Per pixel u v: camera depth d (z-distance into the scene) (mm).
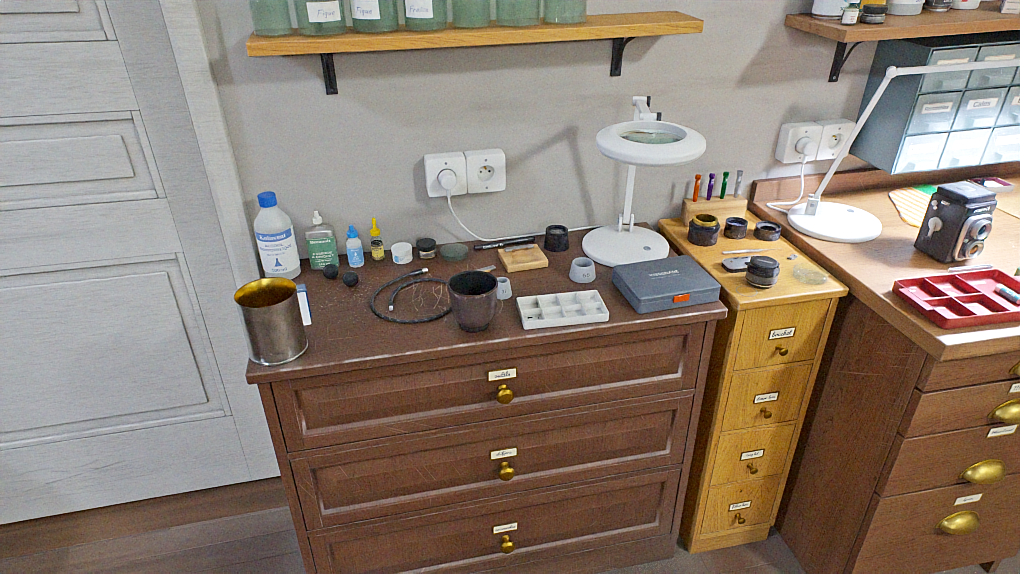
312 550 1352
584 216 1539
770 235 1452
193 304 1558
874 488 1336
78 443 1680
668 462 1455
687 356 1306
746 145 1537
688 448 1444
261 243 1307
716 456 1476
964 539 1468
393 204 1422
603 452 1397
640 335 1252
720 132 1505
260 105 1263
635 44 1360
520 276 1359
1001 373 1201
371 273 1375
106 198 1396
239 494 1832
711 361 1402
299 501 1284
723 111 1481
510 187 1461
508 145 1411
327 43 1116
